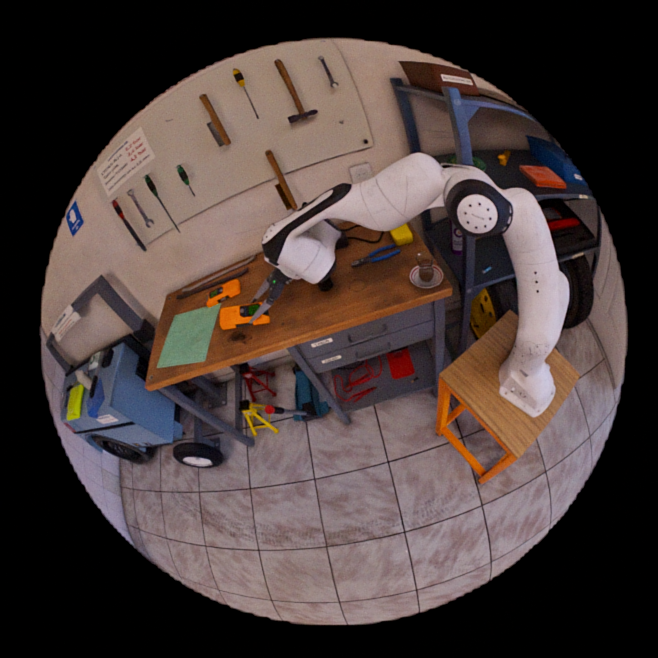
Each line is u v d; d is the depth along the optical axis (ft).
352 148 3.207
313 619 2.836
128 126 1.980
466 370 2.939
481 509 3.644
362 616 2.772
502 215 1.292
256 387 6.329
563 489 3.073
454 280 5.383
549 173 2.486
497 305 3.783
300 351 3.370
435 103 2.735
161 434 4.618
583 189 2.312
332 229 2.298
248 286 3.835
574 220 3.388
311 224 1.895
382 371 5.095
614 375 3.548
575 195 2.296
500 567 2.610
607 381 3.714
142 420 4.250
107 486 4.963
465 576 2.866
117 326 4.737
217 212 3.620
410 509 4.057
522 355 2.189
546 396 2.303
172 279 4.286
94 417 3.655
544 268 1.493
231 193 3.405
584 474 2.900
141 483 5.522
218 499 4.960
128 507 5.097
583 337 4.559
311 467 4.970
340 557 3.818
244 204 3.624
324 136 3.030
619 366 3.249
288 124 2.827
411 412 5.065
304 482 4.828
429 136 3.165
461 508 3.785
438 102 2.717
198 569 3.899
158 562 3.868
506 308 3.694
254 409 5.270
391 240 3.564
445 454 4.435
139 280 4.119
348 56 2.105
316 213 1.815
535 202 1.327
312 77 2.335
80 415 3.723
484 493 3.796
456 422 4.701
